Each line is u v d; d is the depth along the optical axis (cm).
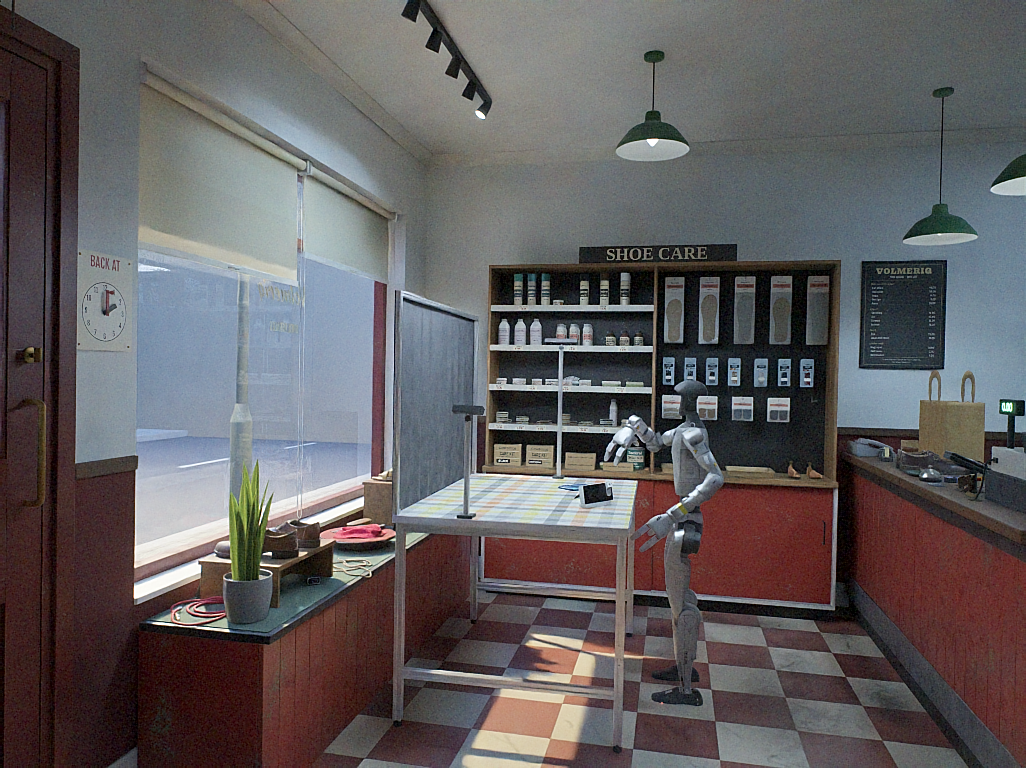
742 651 362.5
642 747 266.6
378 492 378.2
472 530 272.4
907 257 425.4
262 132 301.4
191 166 263.7
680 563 300.0
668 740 272.1
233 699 221.6
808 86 357.1
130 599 227.3
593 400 462.5
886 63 329.6
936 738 277.5
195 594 258.4
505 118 409.6
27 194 188.5
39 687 195.8
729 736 276.0
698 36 307.0
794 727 284.1
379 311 449.6
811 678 331.2
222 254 282.6
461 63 332.1
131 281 224.1
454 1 281.9
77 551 206.6
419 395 306.9
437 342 331.7
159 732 227.3
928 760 261.2
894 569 339.4
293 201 334.5
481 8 286.9
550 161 468.9
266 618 233.4
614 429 435.0
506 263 476.7
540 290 469.2
